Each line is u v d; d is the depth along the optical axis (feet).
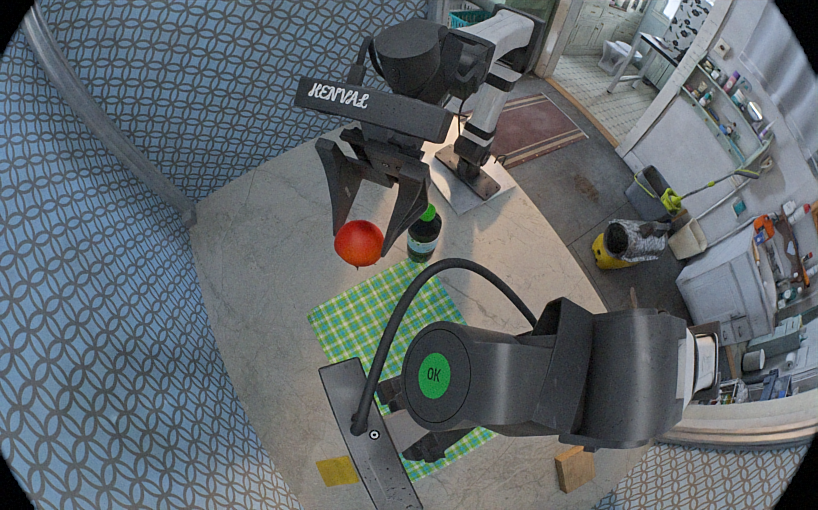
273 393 1.773
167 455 0.763
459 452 1.636
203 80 1.422
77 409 0.404
